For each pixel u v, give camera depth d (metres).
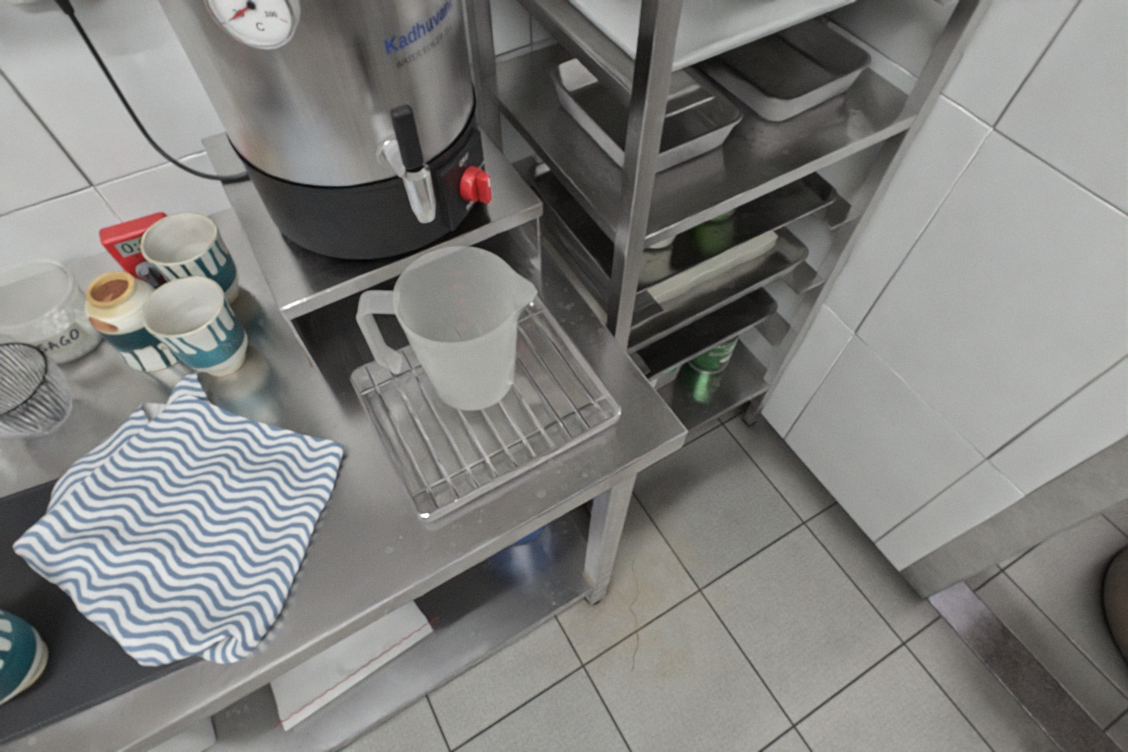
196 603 0.594
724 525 1.491
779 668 1.328
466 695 1.302
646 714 1.283
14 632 0.533
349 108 0.513
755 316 1.312
